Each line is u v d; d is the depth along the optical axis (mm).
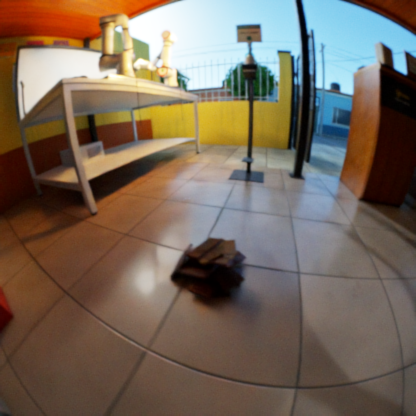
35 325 300
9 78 670
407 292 307
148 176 1584
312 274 524
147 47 2575
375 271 457
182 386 251
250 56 961
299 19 722
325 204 977
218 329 392
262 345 337
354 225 748
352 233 692
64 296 440
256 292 493
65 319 363
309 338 325
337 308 382
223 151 2542
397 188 798
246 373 275
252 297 478
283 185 1274
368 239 630
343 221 793
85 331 346
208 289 485
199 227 828
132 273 574
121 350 320
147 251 682
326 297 429
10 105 840
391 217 763
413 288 304
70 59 1189
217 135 3121
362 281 440
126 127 2768
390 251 521
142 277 559
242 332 378
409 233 585
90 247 692
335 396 151
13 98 840
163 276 567
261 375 264
